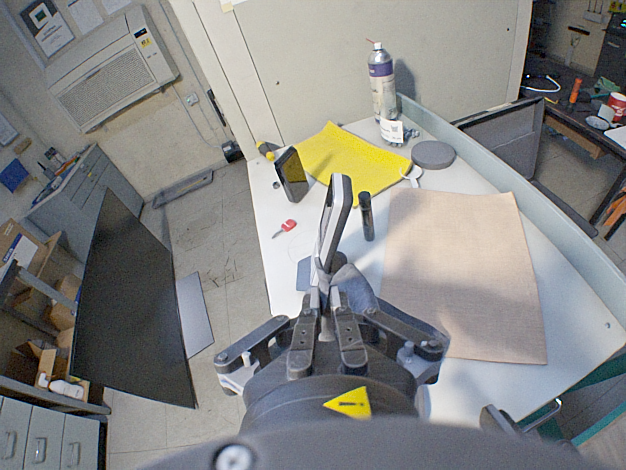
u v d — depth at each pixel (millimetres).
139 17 1360
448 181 445
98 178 1945
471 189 419
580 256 266
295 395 79
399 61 606
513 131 746
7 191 1386
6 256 1137
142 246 1534
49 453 760
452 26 549
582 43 2092
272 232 481
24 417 737
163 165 2424
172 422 1149
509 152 780
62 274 1752
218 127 2316
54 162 1845
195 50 486
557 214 289
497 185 398
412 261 363
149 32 1423
